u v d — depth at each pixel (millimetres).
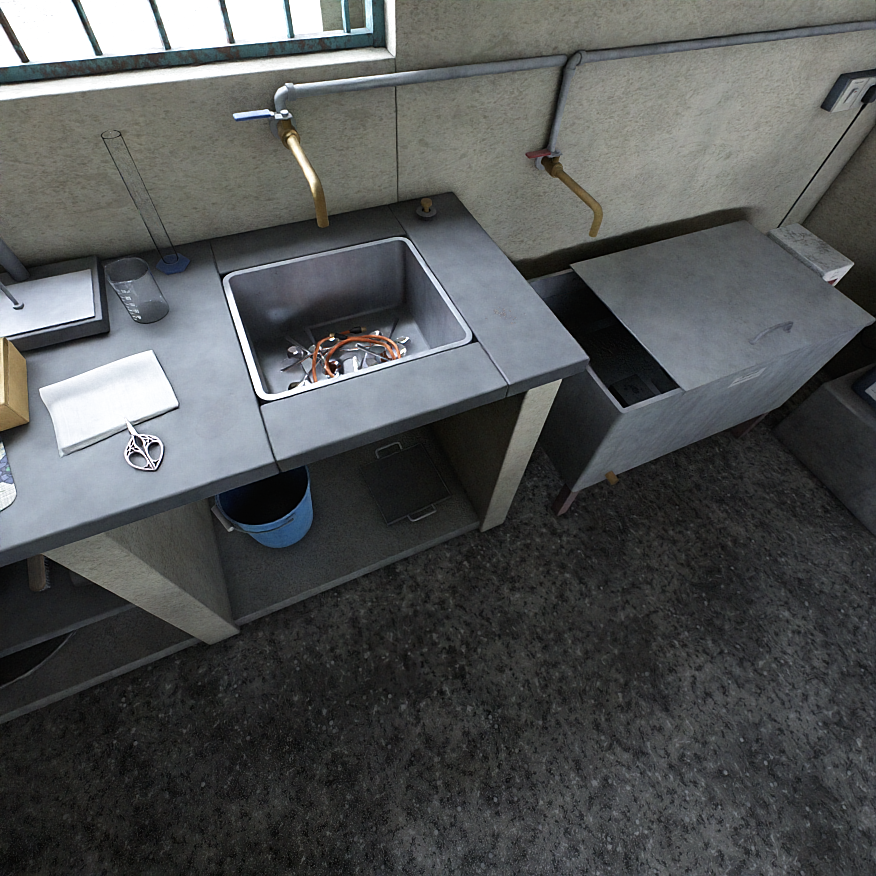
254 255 1012
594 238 1552
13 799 1153
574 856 1151
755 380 1358
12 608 1061
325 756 1237
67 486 694
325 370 1071
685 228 1710
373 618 1435
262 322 1095
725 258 1494
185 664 1338
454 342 902
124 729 1245
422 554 1554
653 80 1188
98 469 712
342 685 1330
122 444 738
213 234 1035
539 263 1536
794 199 1853
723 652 1434
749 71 1288
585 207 1429
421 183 1145
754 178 1652
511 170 1221
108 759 1208
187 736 1244
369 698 1316
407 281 1148
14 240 890
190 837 1133
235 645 1372
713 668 1407
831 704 1369
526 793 1216
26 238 896
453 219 1126
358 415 793
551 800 1210
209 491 725
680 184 1521
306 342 1136
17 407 731
